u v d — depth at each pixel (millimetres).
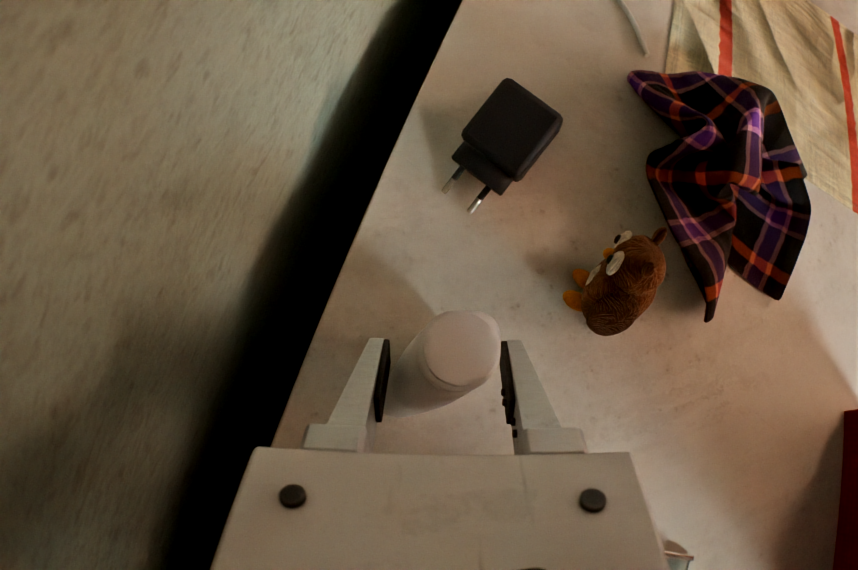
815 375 304
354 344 283
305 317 496
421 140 316
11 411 117
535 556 97
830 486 286
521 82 334
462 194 310
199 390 277
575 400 286
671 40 359
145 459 227
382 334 286
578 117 332
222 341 290
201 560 386
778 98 359
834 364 308
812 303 317
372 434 161
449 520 106
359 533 103
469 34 340
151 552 263
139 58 128
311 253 429
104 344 165
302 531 103
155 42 132
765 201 331
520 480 116
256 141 237
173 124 162
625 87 342
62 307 134
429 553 99
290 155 291
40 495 139
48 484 143
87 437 167
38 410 132
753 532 275
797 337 310
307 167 331
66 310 136
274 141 259
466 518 107
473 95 328
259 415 443
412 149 314
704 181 297
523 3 353
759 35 376
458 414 279
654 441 284
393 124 574
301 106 277
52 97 100
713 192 295
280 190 298
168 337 217
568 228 311
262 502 109
